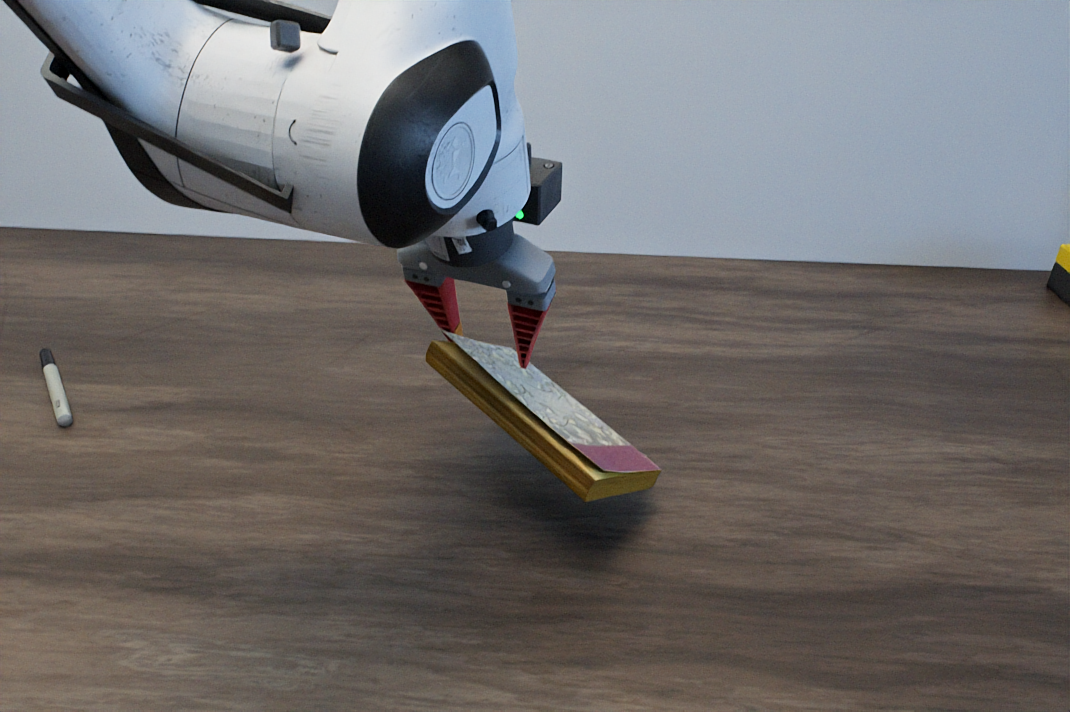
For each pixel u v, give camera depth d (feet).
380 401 2.557
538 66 3.206
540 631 1.808
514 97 1.629
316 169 1.260
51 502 2.134
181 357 2.754
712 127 3.284
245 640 1.773
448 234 1.707
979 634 1.834
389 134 1.230
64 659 1.726
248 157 1.300
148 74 1.288
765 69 3.168
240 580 1.918
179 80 1.313
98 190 3.551
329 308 3.075
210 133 1.310
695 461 2.335
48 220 3.631
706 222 3.475
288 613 1.837
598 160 3.371
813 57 3.139
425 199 1.304
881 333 3.003
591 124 3.302
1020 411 2.590
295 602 1.864
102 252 3.452
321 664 1.724
